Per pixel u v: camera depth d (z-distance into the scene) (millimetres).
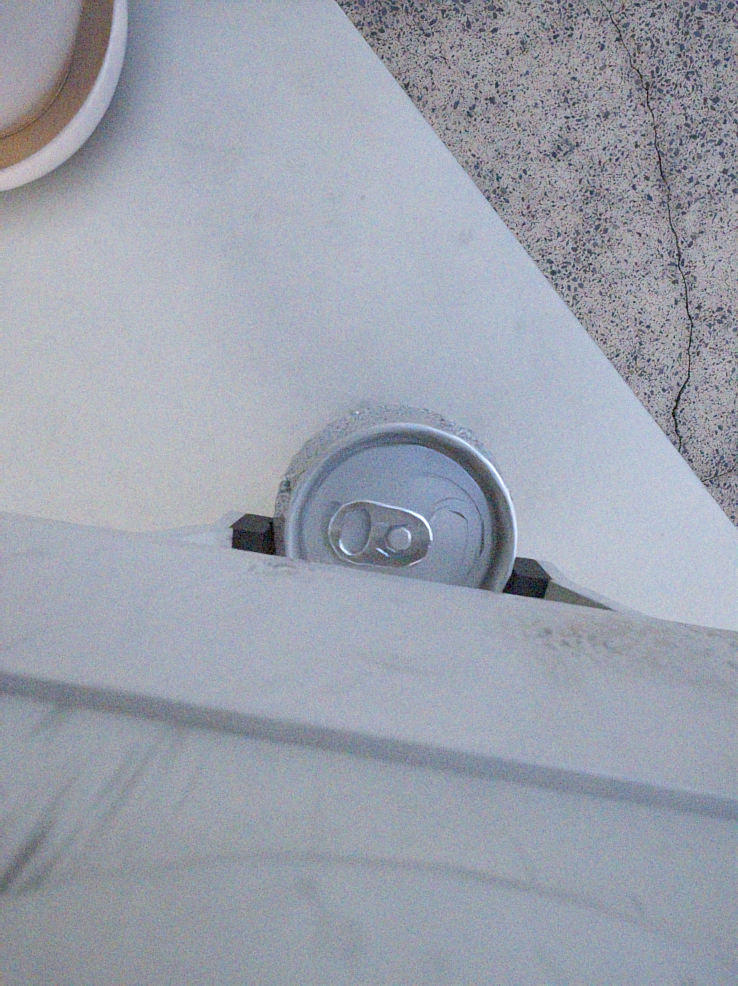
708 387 957
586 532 222
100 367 204
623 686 50
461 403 212
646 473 219
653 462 219
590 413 214
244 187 197
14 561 57
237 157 195
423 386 210
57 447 208
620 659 56
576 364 211
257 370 207
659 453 218
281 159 196
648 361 946
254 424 210
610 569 225
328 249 201
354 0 843
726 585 228
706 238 919
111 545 66
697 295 932
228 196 197
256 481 213
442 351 208
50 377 204
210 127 193
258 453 211
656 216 910
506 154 886
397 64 859
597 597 96
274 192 197
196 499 213
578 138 887
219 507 214
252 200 198
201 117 193
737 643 65
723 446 974
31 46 141
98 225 197
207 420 209
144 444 209
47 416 206
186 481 212
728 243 921
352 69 193
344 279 203
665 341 942
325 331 206
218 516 214
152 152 194
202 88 191
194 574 61
